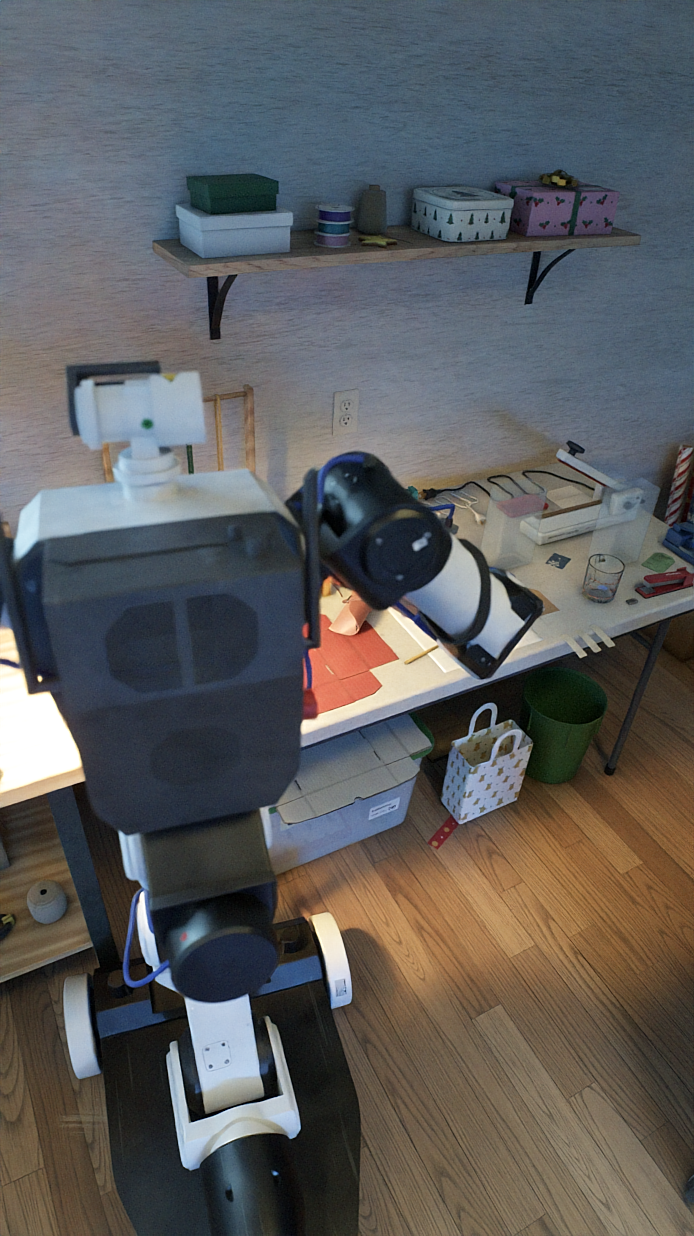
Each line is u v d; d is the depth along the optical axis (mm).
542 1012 1735
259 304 1669
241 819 821
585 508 1968
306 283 1692
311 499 684
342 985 1618
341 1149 1353
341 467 817
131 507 725
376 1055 1646
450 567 843
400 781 1828
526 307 2009
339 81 1484
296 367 1797
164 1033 1500
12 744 1251
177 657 616
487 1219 1412
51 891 1602
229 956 769
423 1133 1527
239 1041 1296
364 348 1853
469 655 934
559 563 1865
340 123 1531
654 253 2108
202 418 705
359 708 1440
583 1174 1477
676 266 2173
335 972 1615
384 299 1804
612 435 2453
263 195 1394
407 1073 1619
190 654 618
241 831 817
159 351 1625
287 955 1599
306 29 1404
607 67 1726
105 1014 1487
